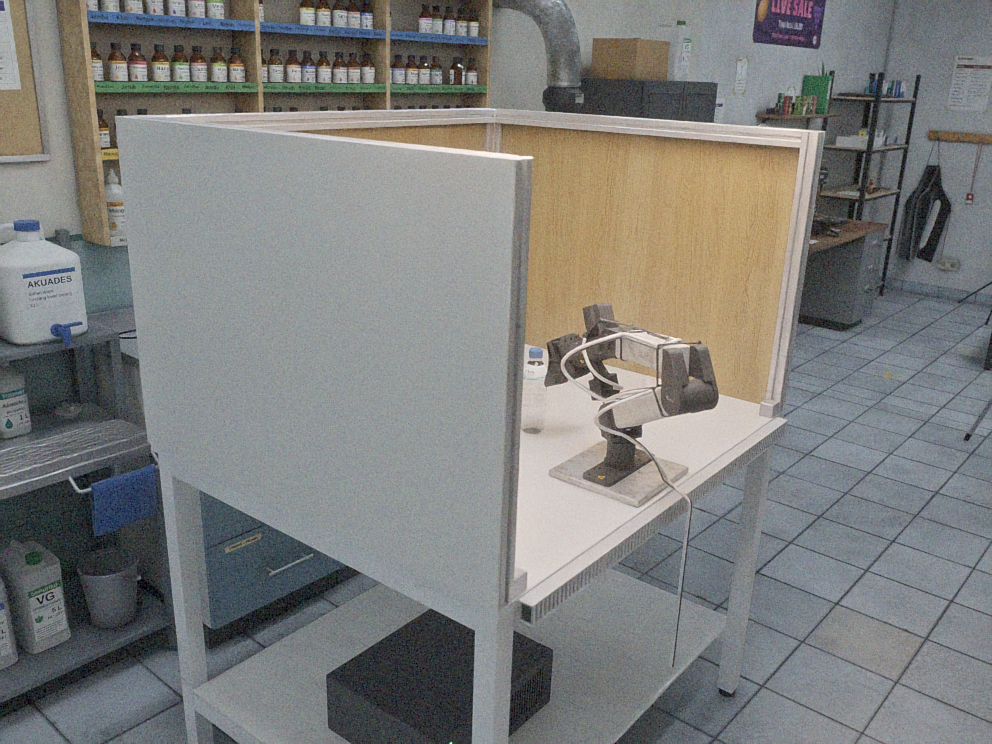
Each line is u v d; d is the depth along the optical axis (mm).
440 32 3450
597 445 2060
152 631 2660
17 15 2392
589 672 2343
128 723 2435
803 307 6613
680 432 2192
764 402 2309
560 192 2634
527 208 1259
